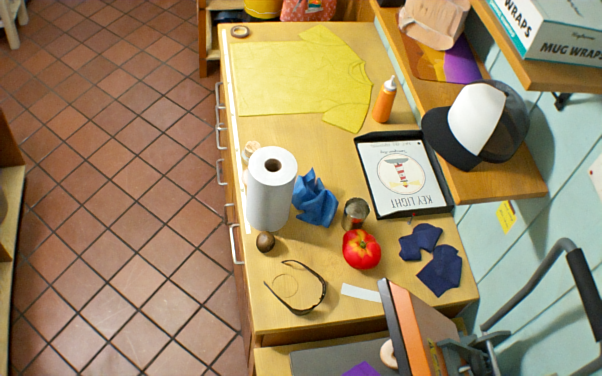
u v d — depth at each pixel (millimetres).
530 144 1126
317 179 1544
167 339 2086
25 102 2755
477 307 1424
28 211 2350
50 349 1975
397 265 1437
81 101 2798
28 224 2307
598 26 722
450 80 1222
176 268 2285
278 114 1714
